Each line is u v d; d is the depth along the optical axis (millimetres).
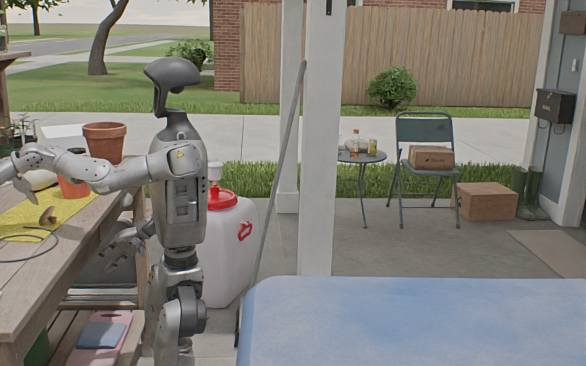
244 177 4560
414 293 701
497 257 3167
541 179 3990
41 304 983
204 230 1275
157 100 1245
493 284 750
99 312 1969
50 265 1028
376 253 3171
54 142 2780
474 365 547
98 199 1424
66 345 1798
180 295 1268
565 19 3607
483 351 572
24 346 899
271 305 676
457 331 611
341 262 3033
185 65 1176
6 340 801
